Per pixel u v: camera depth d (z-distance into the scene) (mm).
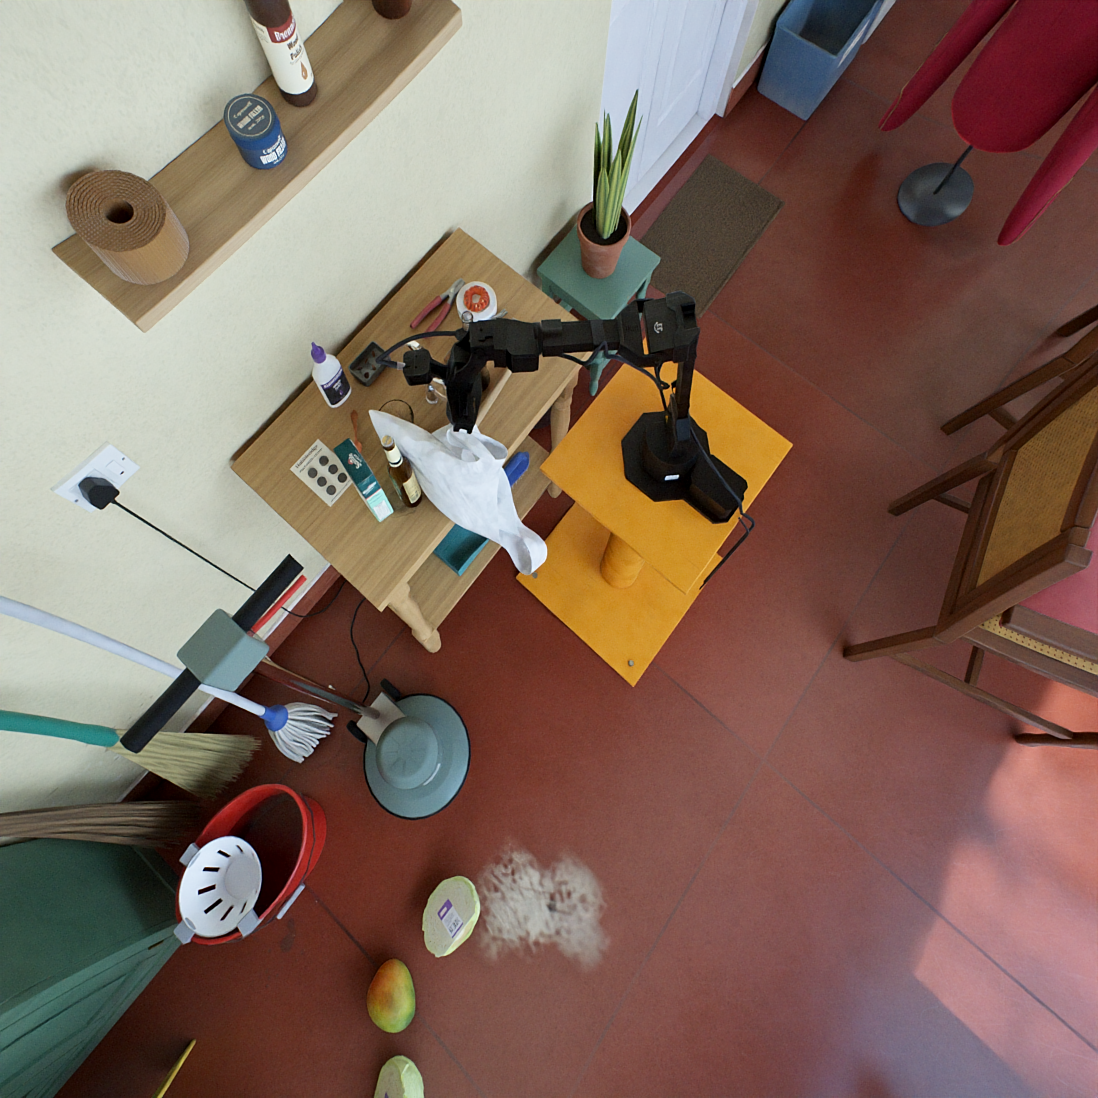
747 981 1786
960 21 2291
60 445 1054
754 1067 1734
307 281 1273
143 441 1170
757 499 2208
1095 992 1815
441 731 1880
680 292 984
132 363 1066
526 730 1981
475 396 1065
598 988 1780
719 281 2464
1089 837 1910
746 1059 1738
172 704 911
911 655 2049
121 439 1131
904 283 2463
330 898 1846
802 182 2608
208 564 1531
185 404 1199
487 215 1662
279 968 1798
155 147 927
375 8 1030
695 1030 1753
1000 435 2274
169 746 1611
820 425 2291
